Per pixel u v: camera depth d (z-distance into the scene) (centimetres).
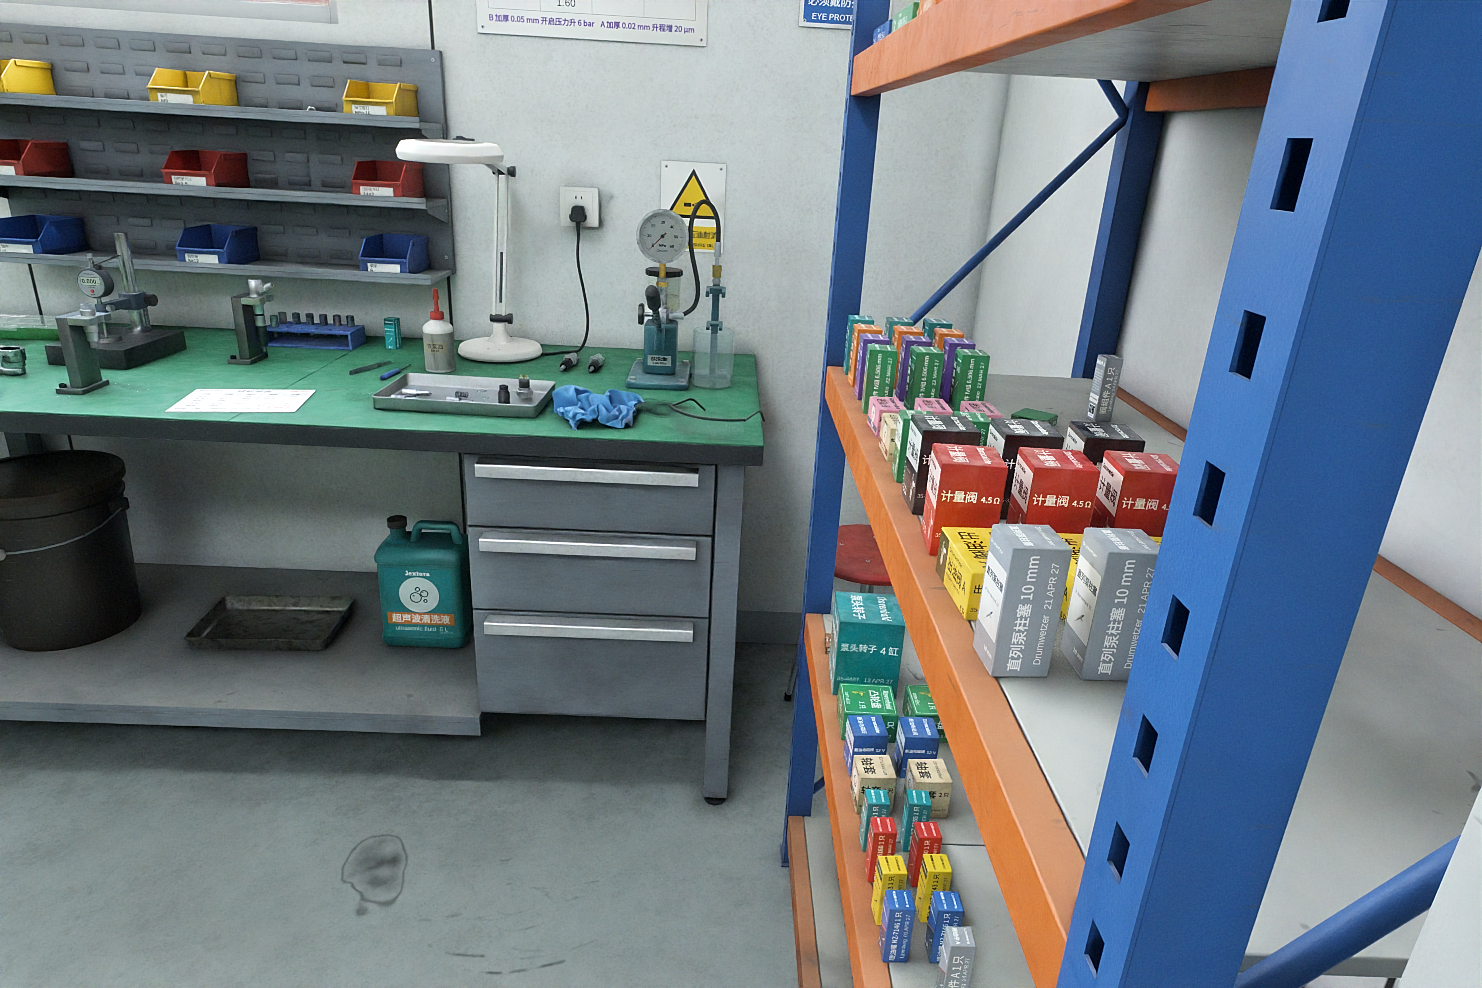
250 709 186.2
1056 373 169.6
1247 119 110.7
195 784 193.4
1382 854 47.7
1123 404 131.1
